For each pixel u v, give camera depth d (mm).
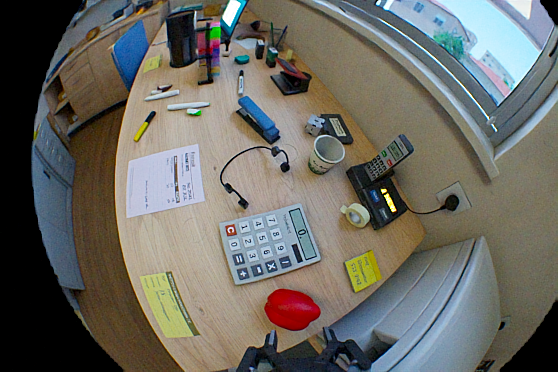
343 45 517
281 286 273
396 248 383
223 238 275
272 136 409
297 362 97
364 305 325
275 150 373
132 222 219
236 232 287
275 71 603
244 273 251
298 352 447
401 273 381
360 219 356
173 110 383
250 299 242
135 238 207
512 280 162
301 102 547
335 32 520
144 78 400
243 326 207
